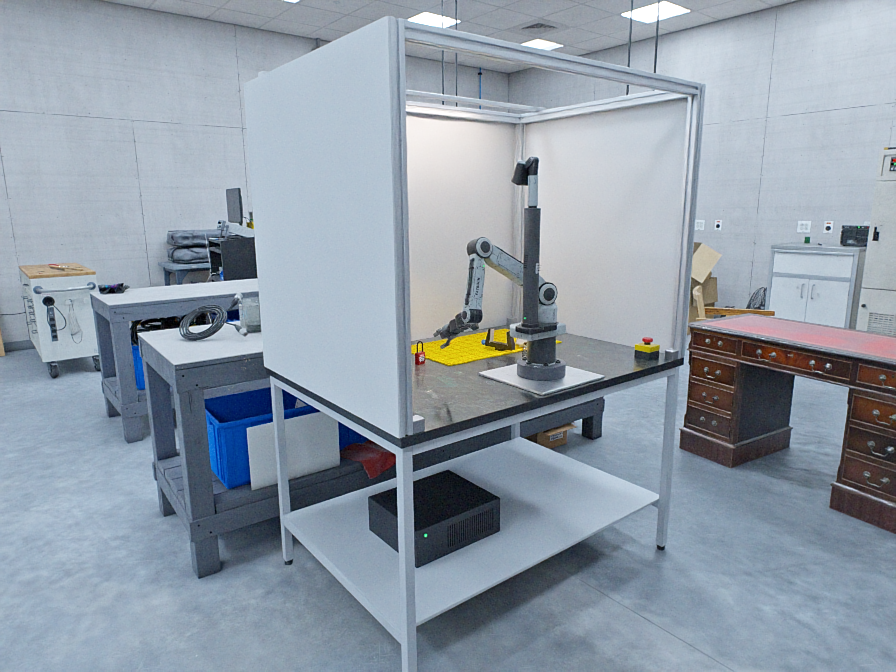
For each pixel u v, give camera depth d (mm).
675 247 2325
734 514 2806
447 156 2651
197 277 7229
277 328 2125
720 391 3304
